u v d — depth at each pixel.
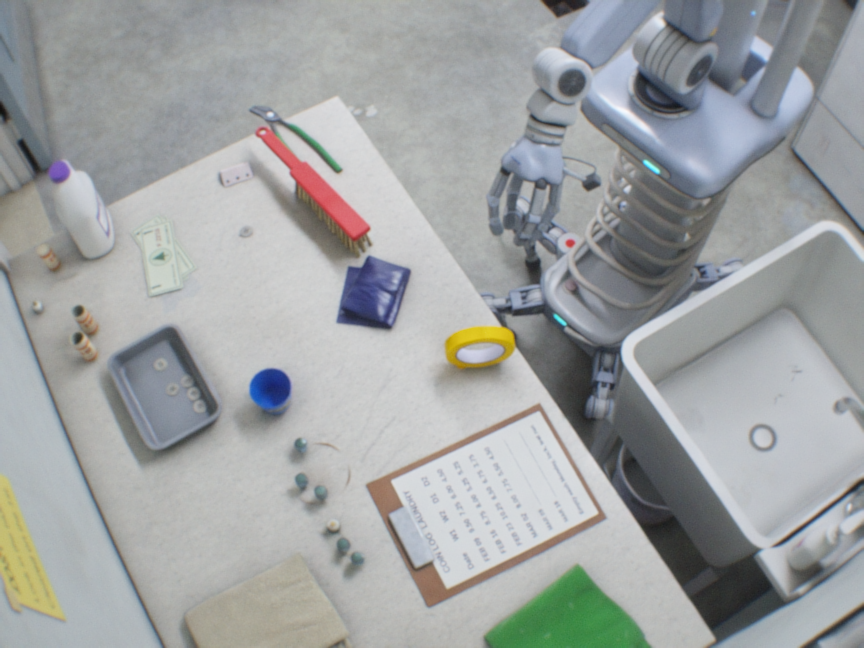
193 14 3.176
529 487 1.468
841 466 1.842
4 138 2.642
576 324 2.273
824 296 1.869
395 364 1.571
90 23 3.181
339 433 1.517
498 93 2.975
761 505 1.810
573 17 3.135
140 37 3.134
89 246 1.631
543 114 1.288
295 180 1.662
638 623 1.371
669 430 1.602
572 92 1.271
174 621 1.377
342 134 1.788
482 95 2.972
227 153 1.774
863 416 1.419
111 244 1.668
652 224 2.137
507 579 1.407
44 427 1.387
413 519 1.440
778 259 1.709
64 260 1.672
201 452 1.504
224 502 1.466
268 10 3.171
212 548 1.431
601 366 2.272
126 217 1.712
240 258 1.667
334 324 1.605
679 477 1.675
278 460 1.497
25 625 0.833
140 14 3.189
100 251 1.657
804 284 1.909
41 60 3.107
